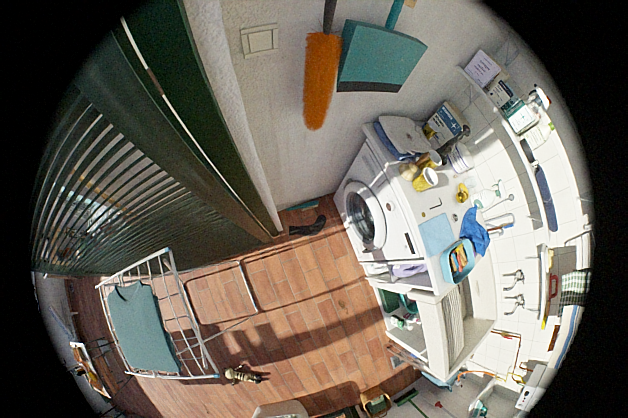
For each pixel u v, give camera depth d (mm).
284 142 644
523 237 418
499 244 596
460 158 610
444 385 832
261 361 1201
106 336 867
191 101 161
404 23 182
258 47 222
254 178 513
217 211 500
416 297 712
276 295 1339
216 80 169
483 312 709
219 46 116
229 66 156
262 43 215
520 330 370
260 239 1122
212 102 184
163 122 139
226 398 1046
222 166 345
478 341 569
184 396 952
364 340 1320
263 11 138
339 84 350
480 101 410
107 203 427
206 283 1291
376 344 1319
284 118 511
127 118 94
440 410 648
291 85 382
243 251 1326
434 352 601
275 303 1325
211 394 1031
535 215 321
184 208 391
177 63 94
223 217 542
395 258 857
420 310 695
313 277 1396
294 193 1229
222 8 96
